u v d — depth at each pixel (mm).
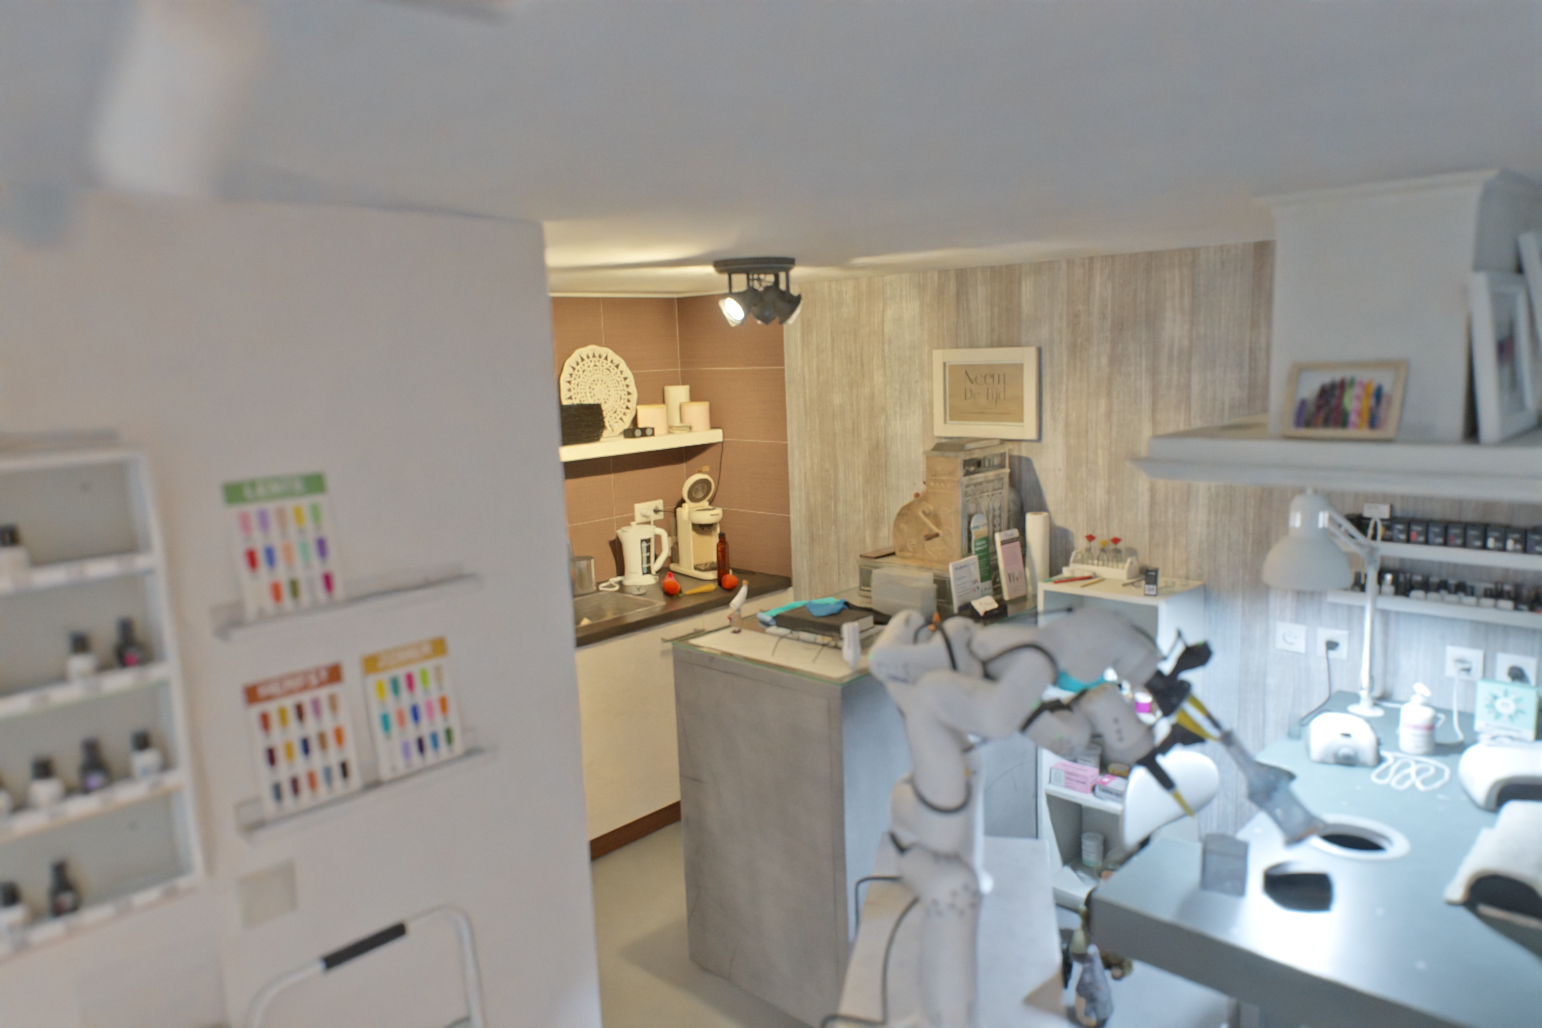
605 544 4465
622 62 859
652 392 4583
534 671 1958
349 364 1661
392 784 1692
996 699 1601
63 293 1383
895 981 1912
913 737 1659
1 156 1159
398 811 1784
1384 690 2926
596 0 706
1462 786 2327
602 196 1602
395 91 928
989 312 3589
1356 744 2470
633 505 4557
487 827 1913
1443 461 1751
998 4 748
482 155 1238
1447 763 2479
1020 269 3489
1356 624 2949
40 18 709
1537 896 1803
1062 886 3408
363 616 1632
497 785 1921
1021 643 1663
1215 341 3098
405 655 1764
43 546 1384
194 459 1511
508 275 1851
